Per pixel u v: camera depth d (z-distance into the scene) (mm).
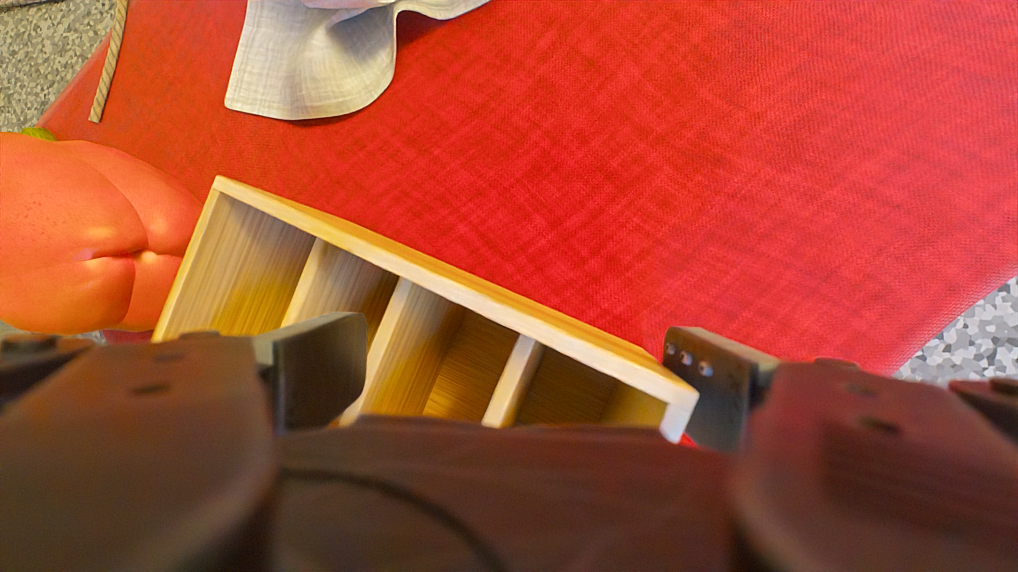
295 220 103
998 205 130
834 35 144
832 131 141
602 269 154
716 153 149
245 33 197
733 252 145
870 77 140
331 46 172
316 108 178
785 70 146
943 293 131
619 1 161
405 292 104
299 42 185
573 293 156
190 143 201
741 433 66
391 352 109
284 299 154
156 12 212
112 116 213
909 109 137
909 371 132
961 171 132
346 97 177
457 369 159
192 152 200
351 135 182
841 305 137
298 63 176
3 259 121
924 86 137
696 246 148
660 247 151
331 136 184
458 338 160
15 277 123
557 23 165
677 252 149
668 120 153
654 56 156
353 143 181
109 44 217
